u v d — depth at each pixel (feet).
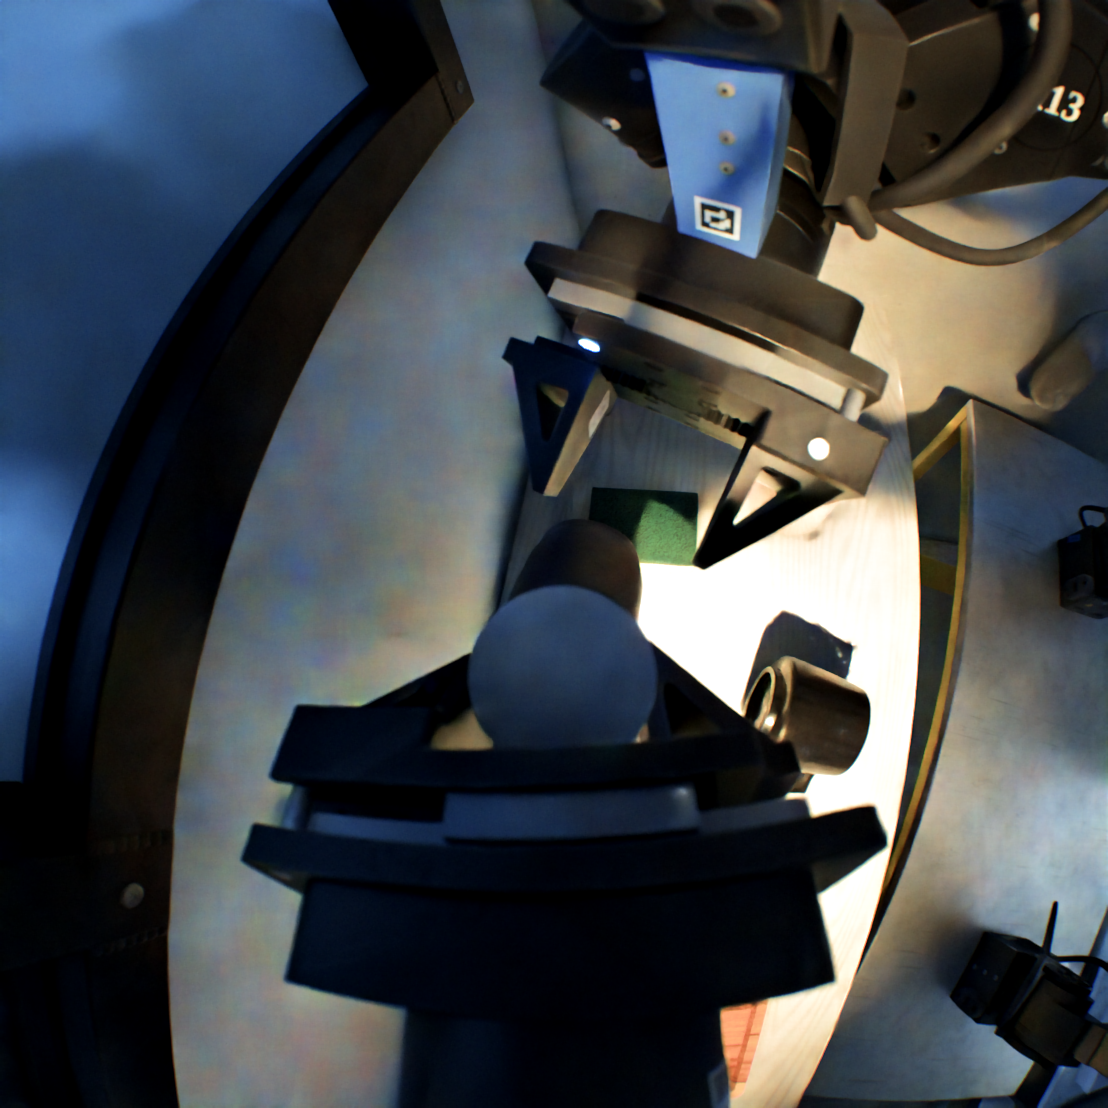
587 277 0.382
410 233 0.727
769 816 0.216
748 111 0.207
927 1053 0.895
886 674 1.211
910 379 2.086
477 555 1.308
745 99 0.199
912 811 1.338
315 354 0.589
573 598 0.320
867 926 0.989
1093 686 1.176
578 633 0.318
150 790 0.342
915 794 1.367
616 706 0.313
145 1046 0.247
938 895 1.142
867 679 1.221
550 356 0.477
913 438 2.548
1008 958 0.840
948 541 3.692
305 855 0.200
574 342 1.765
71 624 0.326
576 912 0.183
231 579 0.513
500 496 1.417
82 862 0.250
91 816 0.272
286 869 0.196
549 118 1.226
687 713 0.360
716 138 0.242
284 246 0.419
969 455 1.619
